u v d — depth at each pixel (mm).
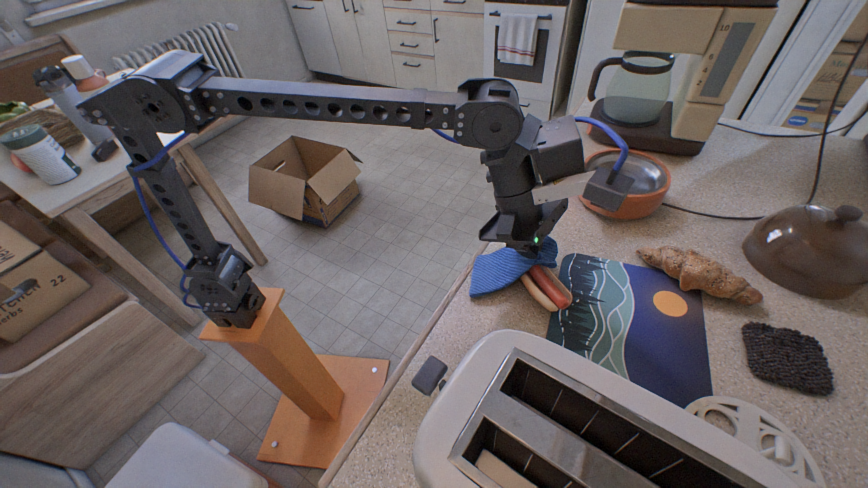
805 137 773
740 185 689
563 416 318
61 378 1088
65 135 1274
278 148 2022
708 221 633
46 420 1091
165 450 944
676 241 609
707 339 487
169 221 2162
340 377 1378
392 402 468
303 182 1742
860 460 382
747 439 398
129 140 489
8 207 1594
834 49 1614
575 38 2241
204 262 667
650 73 715
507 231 468
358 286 1690
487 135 405
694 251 531
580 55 2054
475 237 1839
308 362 1050
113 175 1142
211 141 2812
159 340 1310
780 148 755
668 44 637
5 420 1007
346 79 3270
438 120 412
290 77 3267
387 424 450
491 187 2105
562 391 288
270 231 2016
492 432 283
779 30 1583
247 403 1354
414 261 1765
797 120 1811
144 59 2237
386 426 448
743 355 468
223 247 702
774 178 693
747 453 238
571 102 2257
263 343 832
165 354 1348
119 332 1184
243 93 409
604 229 642
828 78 1662
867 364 447
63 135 1270
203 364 1483
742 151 759
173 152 1319
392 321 1542
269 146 2675
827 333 478
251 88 410
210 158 2633
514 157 421
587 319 519
